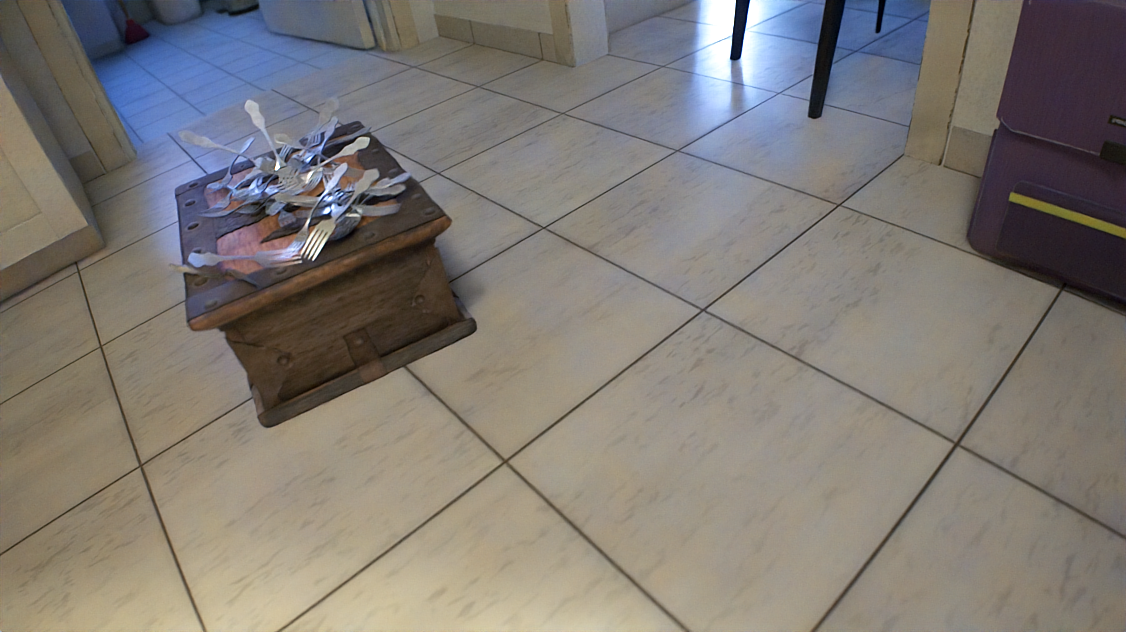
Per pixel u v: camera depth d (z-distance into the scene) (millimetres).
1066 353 703
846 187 1040
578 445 705
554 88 1565
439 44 2020
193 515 698
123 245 1253
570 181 1181
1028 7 645
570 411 745
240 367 892
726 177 1115
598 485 662
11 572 658
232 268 709
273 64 2165
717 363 773
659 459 677
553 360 816
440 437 742
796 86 1387
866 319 796
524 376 801
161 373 906
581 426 726
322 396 811
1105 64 615
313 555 640
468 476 693
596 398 756
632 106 1413
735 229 988
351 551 639
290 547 651
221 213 870
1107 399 644
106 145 1576
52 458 797
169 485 737
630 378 773
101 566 655
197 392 862
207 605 607
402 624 573
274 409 796
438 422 760
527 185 1192
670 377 766
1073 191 719
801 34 1656
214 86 2080
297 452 753
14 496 750
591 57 1687
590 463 685
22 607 620
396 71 1860
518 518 644
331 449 750
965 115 986
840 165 1098
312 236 743
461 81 1703
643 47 1720
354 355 820
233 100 1907
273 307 728
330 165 947
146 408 851
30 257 1167
